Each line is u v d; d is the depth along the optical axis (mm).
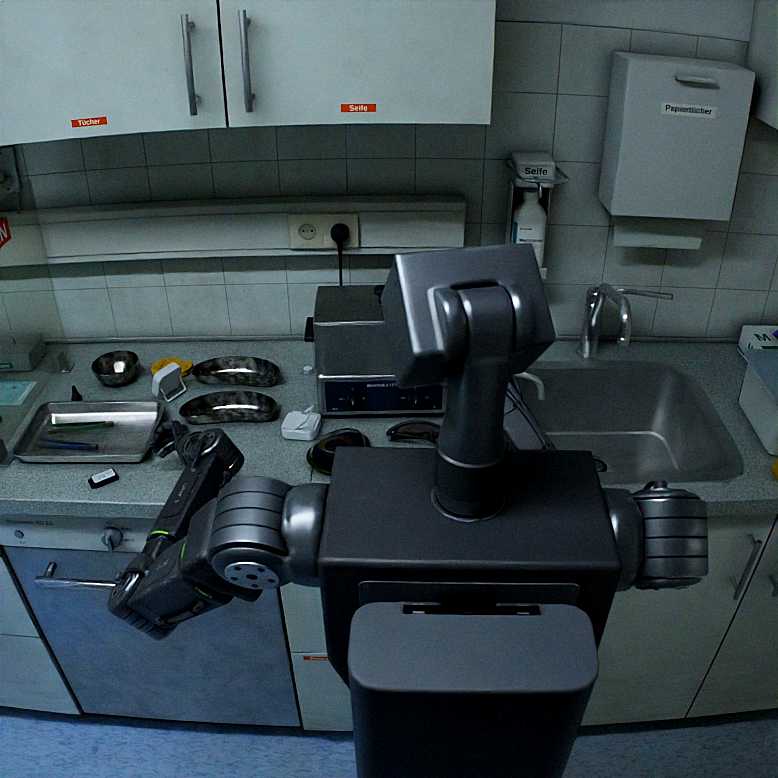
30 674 1681
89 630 1577
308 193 1604
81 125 1188
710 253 1671
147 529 1383
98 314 1773
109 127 1193
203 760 1797
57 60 1121
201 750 1822
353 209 1570
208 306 1763
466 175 1579
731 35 1389
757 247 1658
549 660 554
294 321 1787
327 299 1478
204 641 1584
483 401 592
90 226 1580
